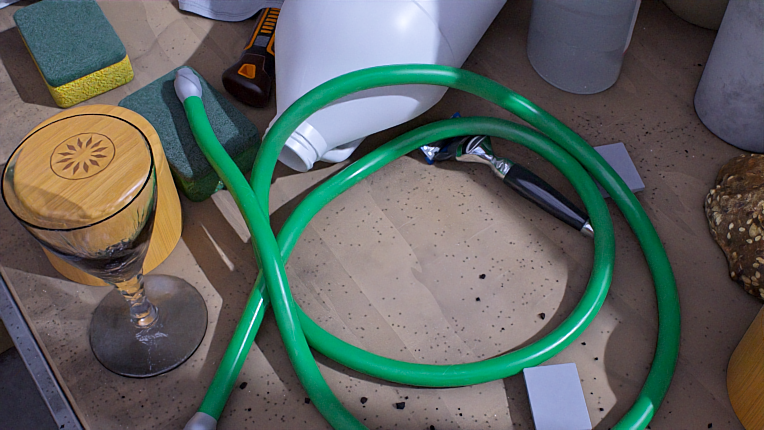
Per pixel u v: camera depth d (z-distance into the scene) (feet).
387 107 1.774
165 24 2.244
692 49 2.161
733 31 1.797
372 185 1.919
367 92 1.739
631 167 1.892
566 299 1.740
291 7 1.778
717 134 1.974
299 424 1.591
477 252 1.810
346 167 1.880
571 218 1.815
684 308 1.723
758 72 1.791
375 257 1.806
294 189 1.915
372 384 1.636
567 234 1.833
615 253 1.803
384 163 1.896
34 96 2.098
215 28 2.231
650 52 2.156
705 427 1.574
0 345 4.808
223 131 1.887
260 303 1.663
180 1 2.265
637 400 1.572
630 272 1.775
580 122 2.020
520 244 1.820
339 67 1.718
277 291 1.642
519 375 1.643
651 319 1.709
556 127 1.825
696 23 2.183
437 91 1.826
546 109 2.046
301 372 1.603
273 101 2.074
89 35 2.078
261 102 2.023
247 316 1.650
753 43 1.758
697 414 1.590
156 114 1.920
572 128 2.010
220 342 1.694
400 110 1.794
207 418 1.548
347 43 1.704
